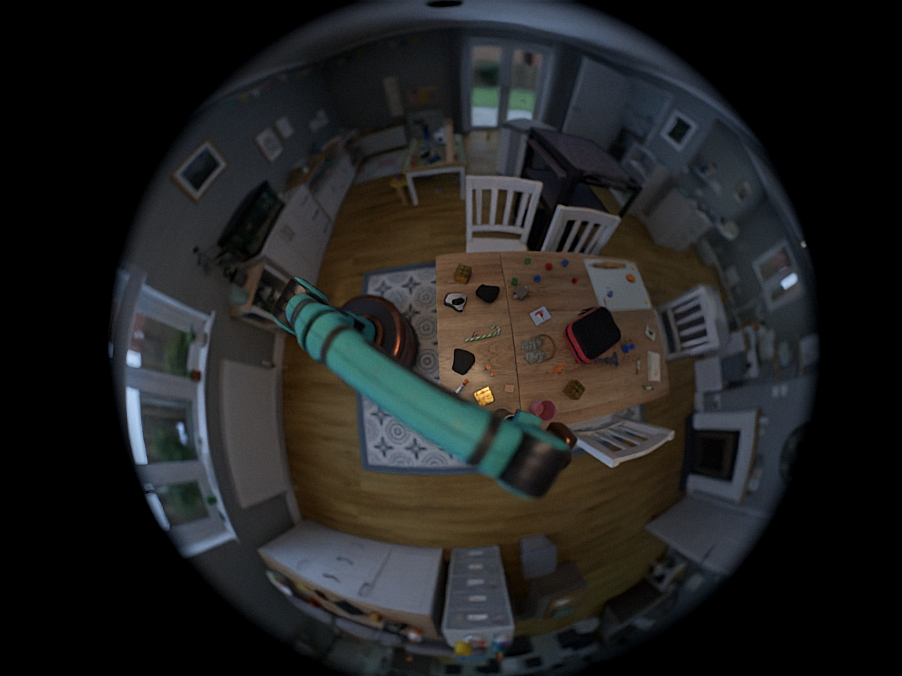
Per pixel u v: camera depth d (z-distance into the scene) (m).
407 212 1.917
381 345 1.084
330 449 1.345
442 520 1.206
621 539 1.000
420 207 1.930
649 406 1.368
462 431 0.204
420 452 1.356
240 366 0.928
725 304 1.411
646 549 0.859
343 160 1.741
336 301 1.670
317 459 1.315
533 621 0.665
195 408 0.492
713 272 1.810
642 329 0.783
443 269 0.864
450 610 0.439
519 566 1.035
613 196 2.065
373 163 2.299
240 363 0.929
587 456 1.304
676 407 1.334
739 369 0.709
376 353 0.246
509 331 0.791
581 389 0.673
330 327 0.250
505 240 1.247
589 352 0.678
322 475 1.278
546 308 0.812
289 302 0.308
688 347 0.925
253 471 0.783
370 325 1.020
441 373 0.756
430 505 1.243
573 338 0.708
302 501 1.180
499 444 0.199
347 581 0.522
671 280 1.706
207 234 0.494
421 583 0.670
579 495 1.216
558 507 1.201
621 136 1.842
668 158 0.924
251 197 0.684
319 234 1.649
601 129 1.605
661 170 1.060
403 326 1.157
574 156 0.715
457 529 1.181
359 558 0.810
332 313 0.272
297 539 0.750
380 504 1.234
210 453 0.458
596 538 1.056
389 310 1.153
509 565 1.046
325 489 1.242
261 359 1.259
